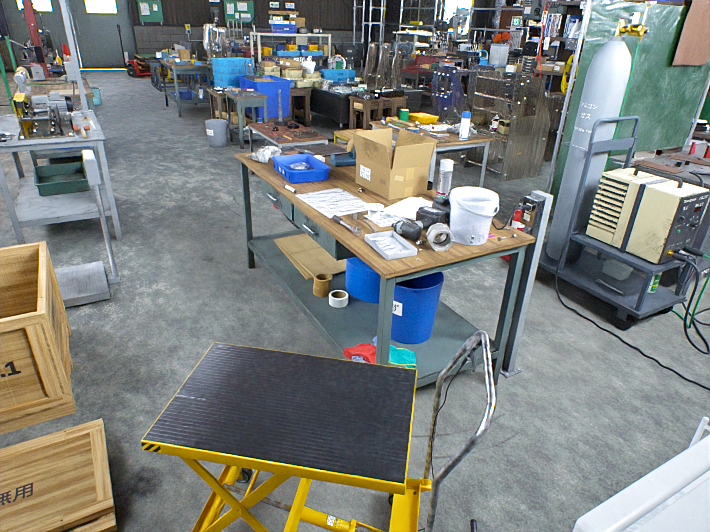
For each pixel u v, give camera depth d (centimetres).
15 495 178.7
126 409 226.5
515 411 234.3
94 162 281.7
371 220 223.8
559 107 636.8
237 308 306.9
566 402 241.1
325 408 142.9
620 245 297.7
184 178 539.3
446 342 243.7
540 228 221.5
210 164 592.1
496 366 244.3
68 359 239.1
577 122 310.7
